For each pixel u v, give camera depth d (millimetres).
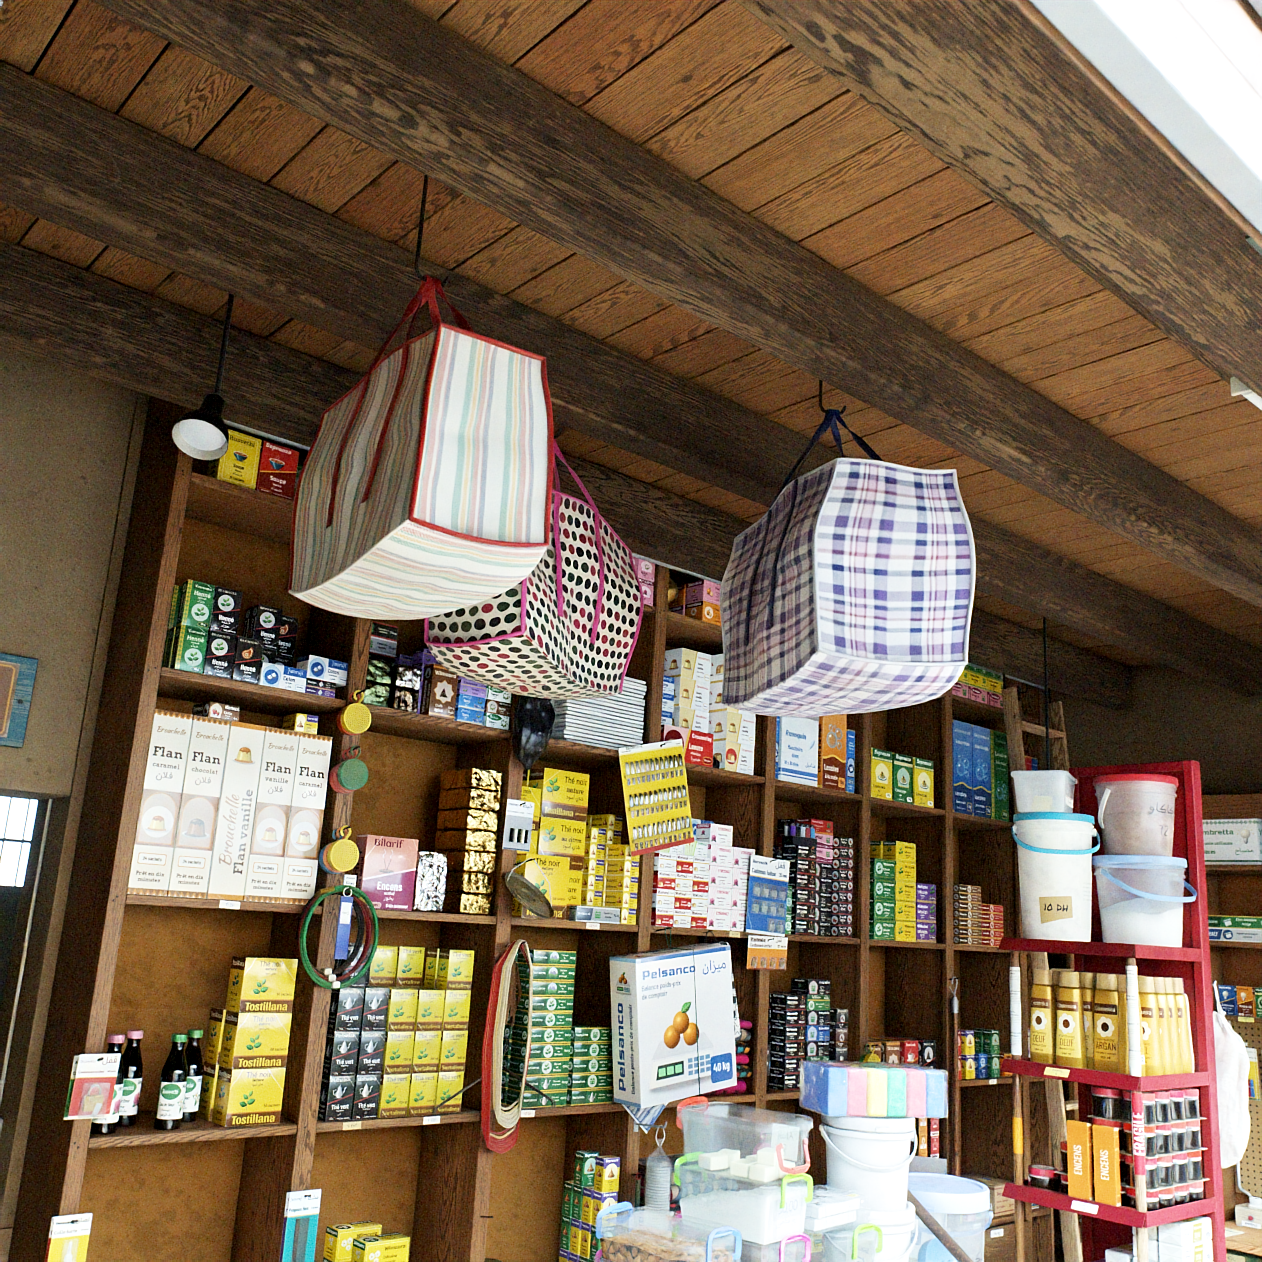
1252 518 3699
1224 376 2388
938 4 1160
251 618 3109
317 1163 3214
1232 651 4987
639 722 3828
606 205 2020
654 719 3842
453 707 3357
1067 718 5865
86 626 3022
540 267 2518
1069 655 5284
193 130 2138
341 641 3248
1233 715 5276
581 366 2750
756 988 3999
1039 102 1285
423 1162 3396
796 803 4706
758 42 1848
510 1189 3600
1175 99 845
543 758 3852
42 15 1879
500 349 1864
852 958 4404
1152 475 3304
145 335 2693
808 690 2481
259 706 3170
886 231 2319
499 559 1824
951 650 2387
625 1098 3448
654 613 3920
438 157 1844
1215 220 1472
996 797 5123
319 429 2170
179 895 2780
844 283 2451
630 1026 3452
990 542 3832
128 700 2854
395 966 3257
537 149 1932
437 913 3218
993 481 3521
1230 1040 3405
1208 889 5108
